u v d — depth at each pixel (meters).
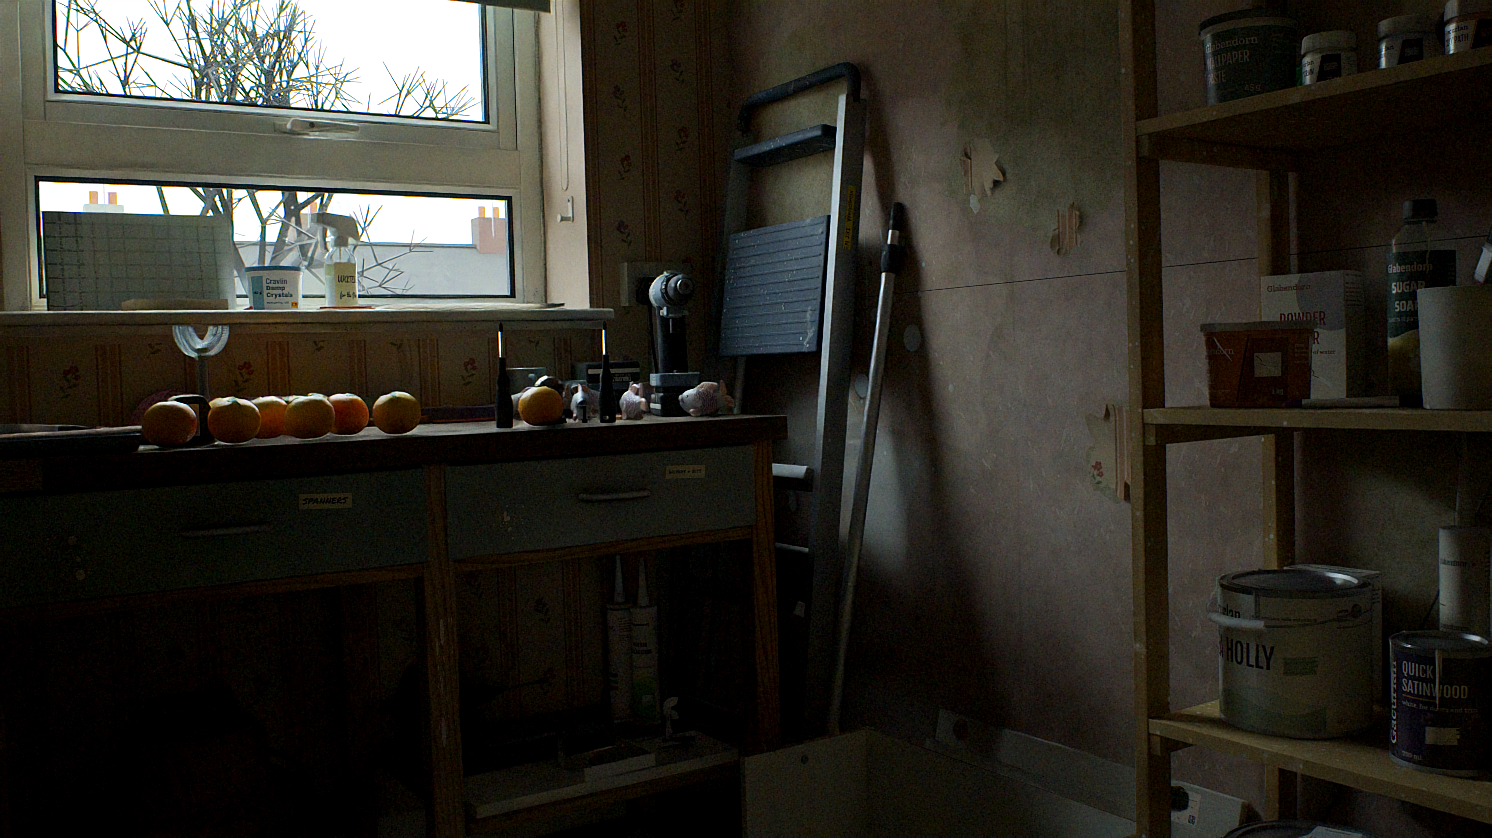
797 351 2.278
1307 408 1.306
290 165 2.354
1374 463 1.492
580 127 2.470
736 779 2.496
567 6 2.497
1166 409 1.389
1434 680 1.196
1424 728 1.203
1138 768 1.441
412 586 2.284
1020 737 1.988
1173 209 1.720
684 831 2.414
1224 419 1.325
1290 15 1.341
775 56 2.495
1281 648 1.335
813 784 1.995
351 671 2.154
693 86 2.593
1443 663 1.190
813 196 2.410
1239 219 1.633
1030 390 1.960
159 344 2.049
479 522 1.807
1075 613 1.902
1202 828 1.690
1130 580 1.811
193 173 2.263
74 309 2.126
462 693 2.214
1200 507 1.705
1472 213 1.381
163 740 1.717
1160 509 1.434
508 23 2.605
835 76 2.290
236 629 2.119
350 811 2.157
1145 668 1.427
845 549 2.376
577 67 2.470
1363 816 1.521
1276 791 1.568
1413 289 1.313
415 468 1.758
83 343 1.989
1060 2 1.871
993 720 2.061
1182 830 1.698
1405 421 1.159
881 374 2.162
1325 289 1.444
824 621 2.176
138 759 1.698
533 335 2.410
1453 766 1.190
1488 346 1.146
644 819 2.467
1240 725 1.374
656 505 1.964
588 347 2.471
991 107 2.002
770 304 2.365
